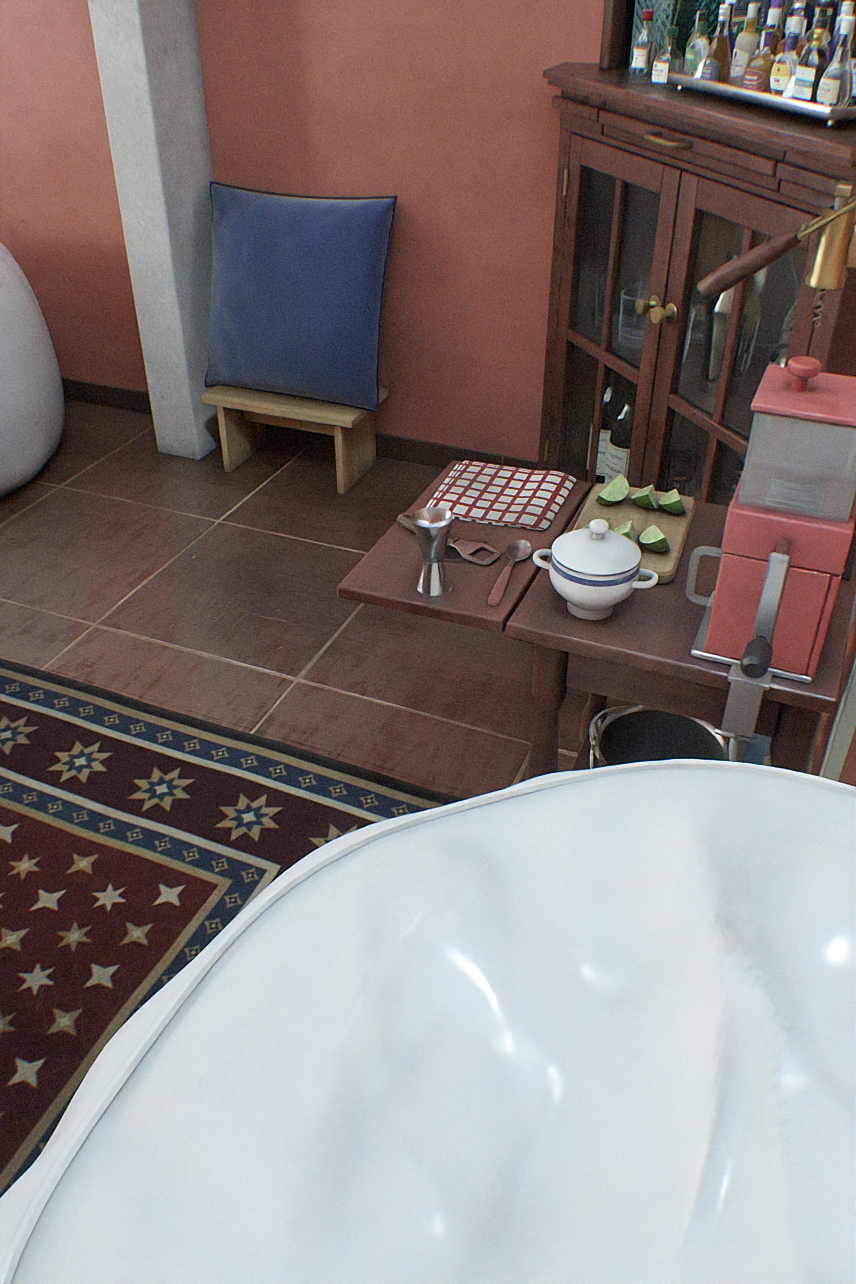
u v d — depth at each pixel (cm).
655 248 165.6
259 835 148.2
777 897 72.4
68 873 142.4
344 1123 67.9
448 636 189.4
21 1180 67.4
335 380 223.3
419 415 240.7
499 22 188.8
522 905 77.9
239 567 209.4
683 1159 63.1
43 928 134.7
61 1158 66.6
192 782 157.2
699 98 150.6
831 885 71.3
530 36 188.0
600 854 78.5
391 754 163.1
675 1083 66.4
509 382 227.1
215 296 228.2
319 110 211.1
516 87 193.7
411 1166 65.2
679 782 82.8
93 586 203.9
